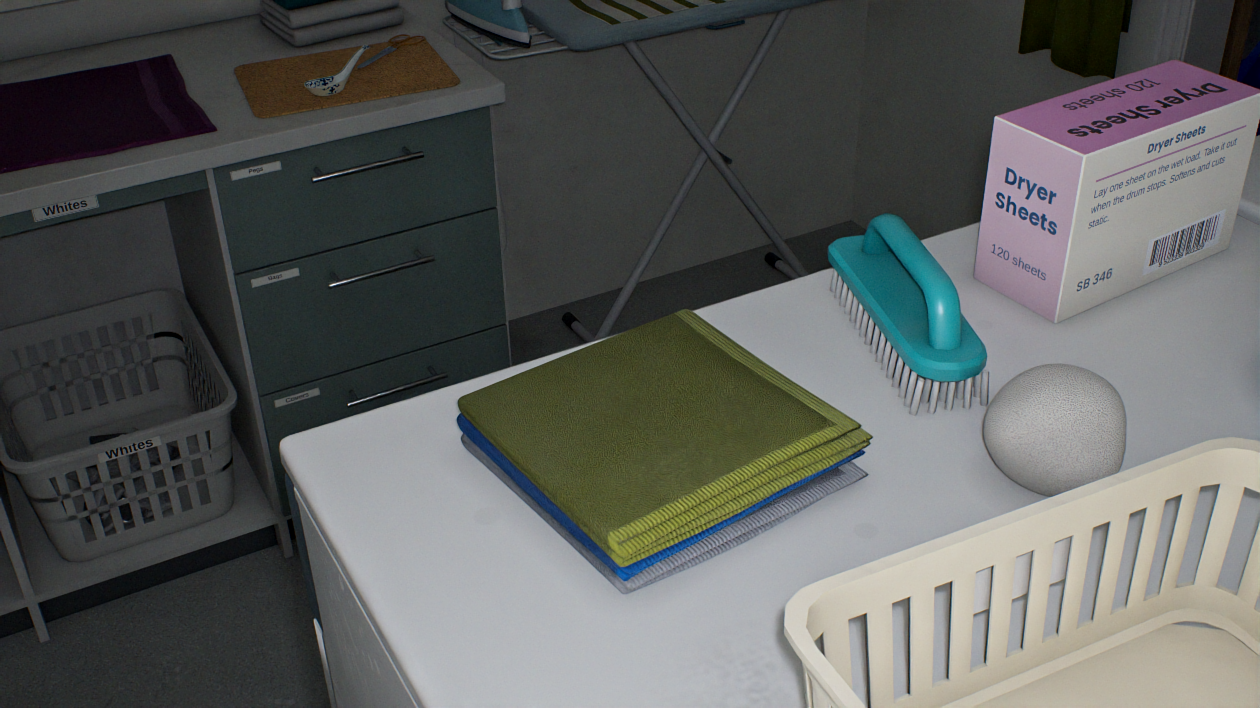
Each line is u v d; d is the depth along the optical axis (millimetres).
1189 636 601
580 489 649
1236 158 867
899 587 524
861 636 610
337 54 2487
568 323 3352
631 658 602
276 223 2289
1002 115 824
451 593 639
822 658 477
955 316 745
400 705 640
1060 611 579
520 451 676
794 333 831
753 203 3217
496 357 2658
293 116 2249
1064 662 589
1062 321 837
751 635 612
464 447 738
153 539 2543
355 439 746
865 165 3711
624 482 653
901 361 769
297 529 771
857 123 3683
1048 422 651
